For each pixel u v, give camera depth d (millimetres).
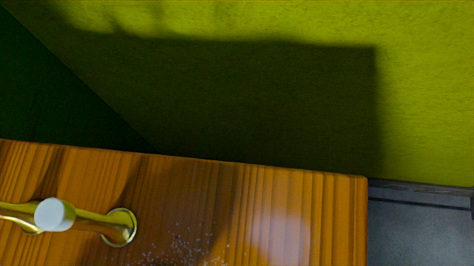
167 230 233
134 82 559
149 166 248
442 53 383
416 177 875
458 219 953
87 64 520
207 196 237
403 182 916
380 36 369
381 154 740
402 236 954
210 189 238
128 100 636
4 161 261
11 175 257
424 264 928
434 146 655
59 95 523
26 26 441
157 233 233
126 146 767
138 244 232
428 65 408
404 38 367
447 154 687
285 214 228
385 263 938
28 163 258
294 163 900
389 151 715
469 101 476
